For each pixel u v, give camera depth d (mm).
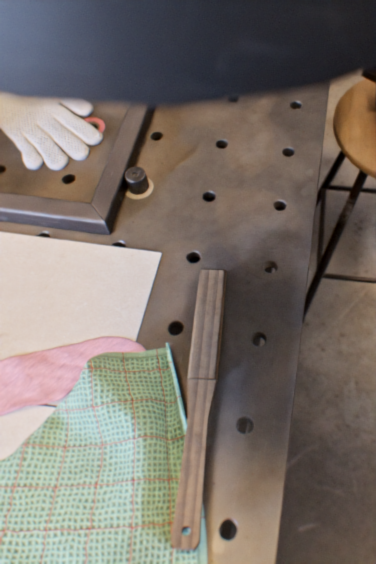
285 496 1377
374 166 1168
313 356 1580
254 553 570
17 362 664
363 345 1604
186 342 693
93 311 710
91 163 849
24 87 145
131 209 804
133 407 616
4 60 138
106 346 682
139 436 599
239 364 680
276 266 762
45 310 708
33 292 722
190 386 622
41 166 842
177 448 619
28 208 762
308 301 1562
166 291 732
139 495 572
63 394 643
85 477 589
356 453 1439
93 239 773
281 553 1310
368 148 1195
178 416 633
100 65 139
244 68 145
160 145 874
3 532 551
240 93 151
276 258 766
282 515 1354
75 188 821
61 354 674
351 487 1394
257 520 587
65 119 882
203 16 132
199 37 134
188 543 538
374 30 150
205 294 687
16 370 659
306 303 1569
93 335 692
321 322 1640
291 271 755
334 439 1456
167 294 729
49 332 692
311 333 1619
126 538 554
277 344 696
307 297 1554
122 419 606
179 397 637
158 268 751
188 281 741
